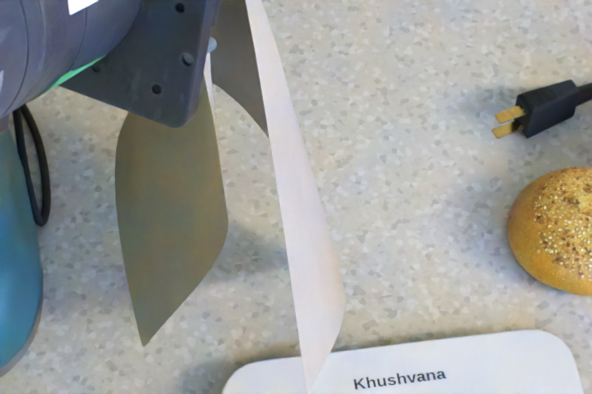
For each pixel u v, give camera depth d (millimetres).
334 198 844
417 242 829
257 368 763
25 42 400
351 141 866
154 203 673
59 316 799
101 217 834
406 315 803
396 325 799
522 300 809
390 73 895
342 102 882
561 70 898
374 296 809
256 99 760
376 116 877
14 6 395
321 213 688
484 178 853
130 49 463
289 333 796
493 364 766
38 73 413
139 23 458
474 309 805
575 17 921
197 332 795
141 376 780
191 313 801
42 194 839
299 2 925
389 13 921
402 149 864
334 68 896
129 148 712
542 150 865
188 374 781
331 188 848
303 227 624
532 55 904
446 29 914
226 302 805
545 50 906
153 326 705
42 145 856
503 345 773
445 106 881
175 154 635
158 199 667
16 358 761
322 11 921
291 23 915
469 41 909
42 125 869
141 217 696
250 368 763
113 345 790
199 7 449
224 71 753
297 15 919
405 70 896
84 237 827
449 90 888
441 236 831
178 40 455
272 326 798
